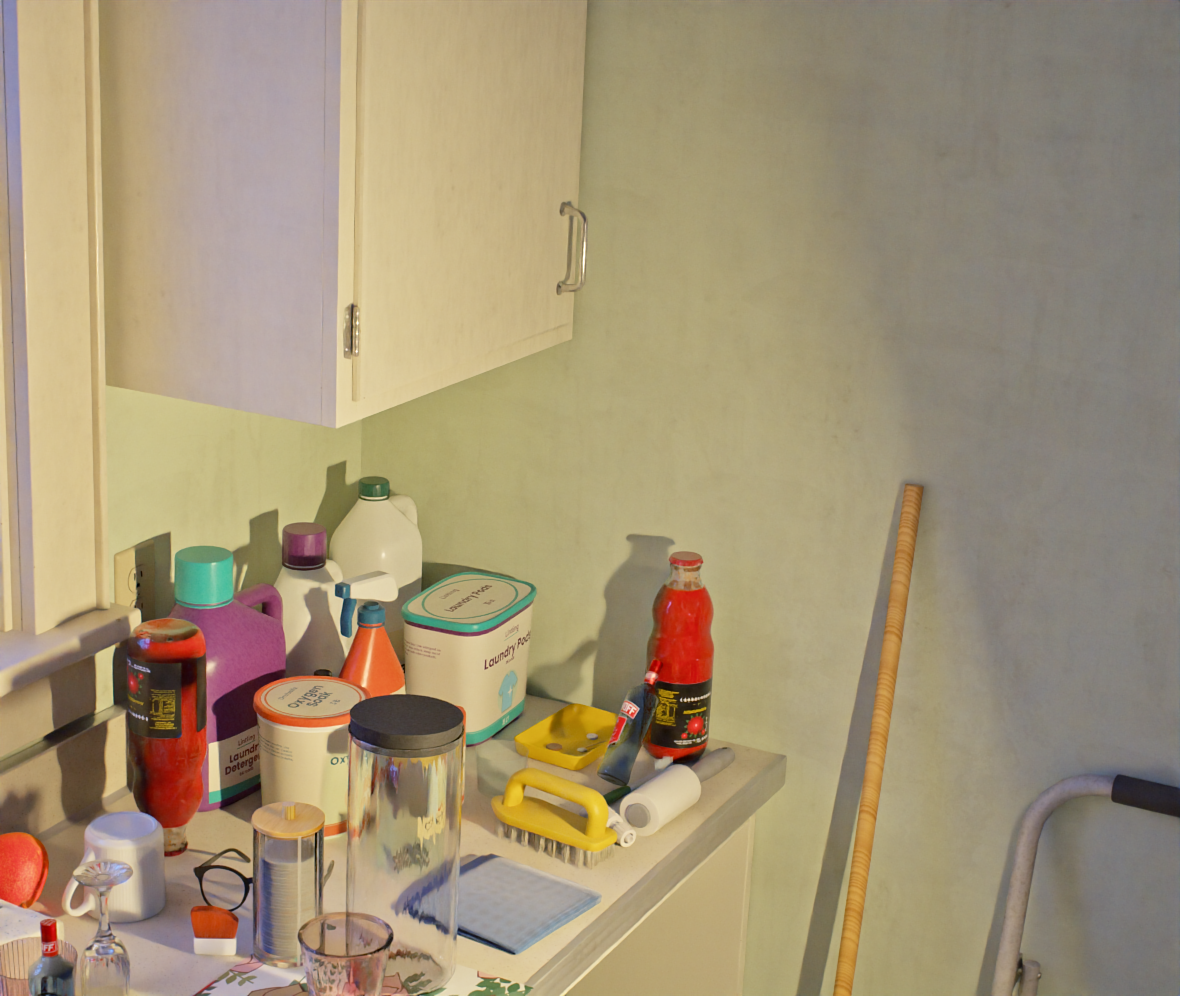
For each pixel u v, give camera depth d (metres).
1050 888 2.575
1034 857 2.528
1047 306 2.407
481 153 2.379
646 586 2.731
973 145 2.401
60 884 2.282
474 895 2.265
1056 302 2.401
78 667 2.394
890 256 2.477
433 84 2.264
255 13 2.157
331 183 2.164
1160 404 2.375
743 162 2.533
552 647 2.819
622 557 2.737
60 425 2.292
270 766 2.391
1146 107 2.305
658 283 2.621
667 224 2.597
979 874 2.613
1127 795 2.467
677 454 2.666
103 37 2.250
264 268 2.226
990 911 2.619
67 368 2.286
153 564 2.506
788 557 2.629
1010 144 2.382
